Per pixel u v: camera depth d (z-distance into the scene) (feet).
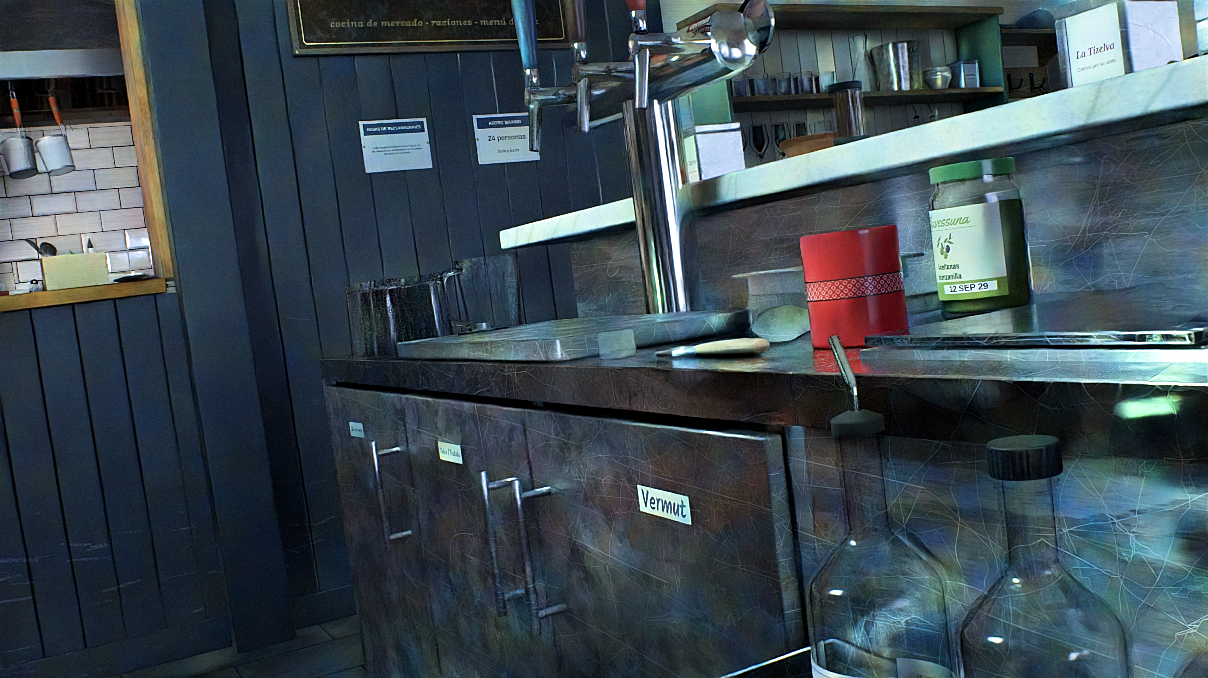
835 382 2.356
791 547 2.661
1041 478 1.672
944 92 14.316
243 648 10.621
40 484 10.092
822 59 14.315
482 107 12.191
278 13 11.144
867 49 14.679
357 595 6.576
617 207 5.739
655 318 4.233
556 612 3.785
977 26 15.061
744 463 2.710
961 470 2.153
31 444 10.059
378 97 11.635
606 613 3.533
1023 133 3.393
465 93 12.097
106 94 16.899
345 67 11.470
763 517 2.670
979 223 3.186
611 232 6.535
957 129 3.628
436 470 4.870
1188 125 3.387
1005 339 2.193
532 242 6.744
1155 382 1.673
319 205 11.337
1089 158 3.726
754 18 4.400
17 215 16.754
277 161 11.137
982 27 14.987
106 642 10.346
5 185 16.685
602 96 5.026
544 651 4.052
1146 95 3.001
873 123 14.716
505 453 4.108
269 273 11.095
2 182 16.661
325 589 11.340
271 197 11.108
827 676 2.039
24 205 16.800
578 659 3.786
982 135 3.538
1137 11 3.851
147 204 11.050
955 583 2.210
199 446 10.766
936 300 3.621
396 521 5.570
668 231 4.812
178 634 10.637
